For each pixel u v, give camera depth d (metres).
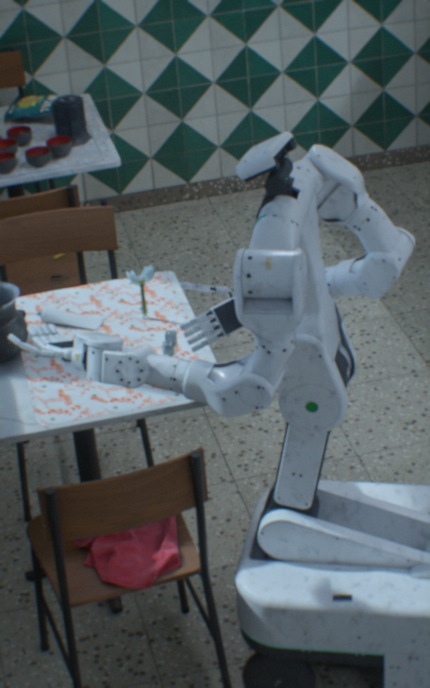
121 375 3.148
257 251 2.946
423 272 5.542
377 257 3.336
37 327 3.371
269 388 3.036
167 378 3.138
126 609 3.975
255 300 2.985
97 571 3.432
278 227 2.974
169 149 6.125
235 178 6.267
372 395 4.822
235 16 5.898
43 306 3.996
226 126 6.135
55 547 3.174
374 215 3.316
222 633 3.862
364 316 5.283
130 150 6.084
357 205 3.303
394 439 4.590
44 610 3.664
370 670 3.693
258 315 2.949
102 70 5.879
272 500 3.496
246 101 6.099
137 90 5.958
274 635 3.445
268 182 3.041
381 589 3.403
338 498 3.589
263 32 5.962
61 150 4.869
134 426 4.767
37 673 3.773
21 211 4.452
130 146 6.075
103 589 3.372
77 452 3.918
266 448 4.601
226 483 4.454
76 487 3.104
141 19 5.809
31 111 5.171
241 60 6.001
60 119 4.952
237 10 5.887
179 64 5.945
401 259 3.358
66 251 4.399
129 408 3.514
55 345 3.287
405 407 4.745
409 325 5.203
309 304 3.177
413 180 6.279
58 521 3.130
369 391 4.845
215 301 5.464
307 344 3.170
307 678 3.519
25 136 4.986
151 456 4.317
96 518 3.155
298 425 3.289
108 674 3.753
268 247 2.954
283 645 3.455
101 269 5.762
